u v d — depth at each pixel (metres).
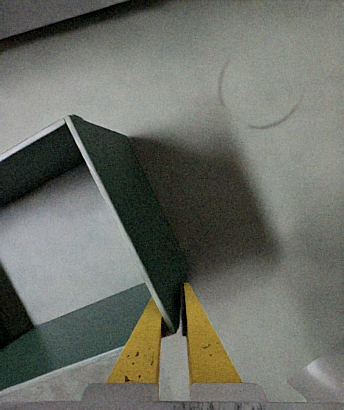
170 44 0.162
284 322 0.177
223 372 0.079
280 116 0.158
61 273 0.190
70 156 0.148
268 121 0.160
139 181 0.152
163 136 0.171
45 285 0.194
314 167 0.160
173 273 0.137
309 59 0.151
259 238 0.171
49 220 0.185
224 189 0.170
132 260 0.180
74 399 0.212
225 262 0.177
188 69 0.162
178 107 0.167
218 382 0.075
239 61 0.157
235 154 0.166
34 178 0.157
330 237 0.164
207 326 0.101
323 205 0.162
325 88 0.152
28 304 0.198
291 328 0.177
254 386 0.072
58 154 0.134
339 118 0.154
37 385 0.216
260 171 0.165
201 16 0.157
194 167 0.171
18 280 0.196
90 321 0.156
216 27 0.156
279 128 0.159
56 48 0.173
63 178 0.179
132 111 0.171
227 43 0.157
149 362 0.083
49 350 0.143
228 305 0.181
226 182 0.169
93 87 0.173
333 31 0.148
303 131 0.158
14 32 0.156
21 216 0.188
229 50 0.157
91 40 0.168
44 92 0.178
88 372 0.206
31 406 0.053
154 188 0.177
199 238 0.177
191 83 0.163
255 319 0.180
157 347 0.090
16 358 0.154
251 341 0.182
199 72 0.162
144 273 0.105
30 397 0.218
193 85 0.163
